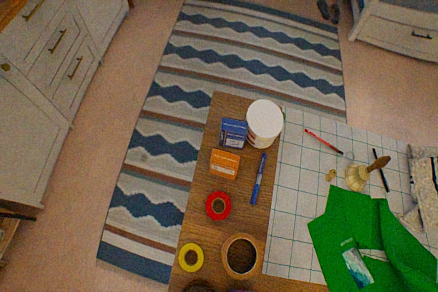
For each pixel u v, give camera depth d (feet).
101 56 5.441
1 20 2.739
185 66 5.630
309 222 1.942
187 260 1.831
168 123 5.039
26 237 4.024
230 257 1.846
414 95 5.524
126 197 4.413
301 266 1.806
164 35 6.065
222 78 5.505
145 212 4.315
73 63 4.438
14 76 3.095
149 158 4.730
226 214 1.927
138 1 6.674
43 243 3.996
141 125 5.013
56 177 4.529
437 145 4.941
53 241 4.021
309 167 2.146
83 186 4.480
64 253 3.948
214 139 2.248
